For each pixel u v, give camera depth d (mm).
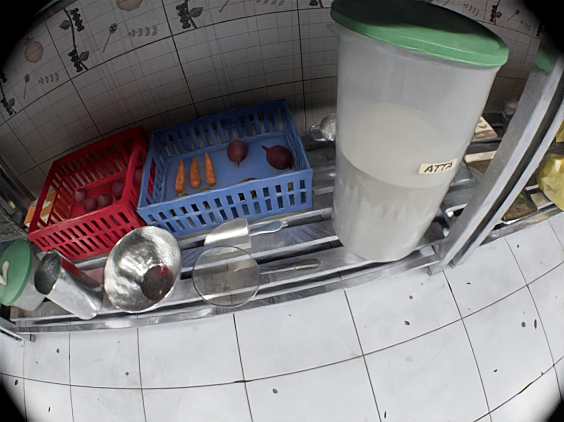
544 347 614
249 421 644
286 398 676
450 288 796
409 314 771
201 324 810
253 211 787
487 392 592
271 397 680
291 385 696
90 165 891
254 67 849
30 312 694
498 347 661
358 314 791
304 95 980
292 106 1011
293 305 825
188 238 813
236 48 778
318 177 896
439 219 937
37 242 669
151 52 710
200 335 791
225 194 708
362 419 622
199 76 830
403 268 728
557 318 653
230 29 719
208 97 905
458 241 630
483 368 637
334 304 815
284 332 782
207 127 911
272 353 751
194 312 710
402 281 831
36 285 541
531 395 538
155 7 591
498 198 544
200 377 719
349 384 682
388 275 723
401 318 768
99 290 710
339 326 777
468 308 750
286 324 795
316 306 817
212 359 749
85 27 552
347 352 734
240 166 935
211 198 708
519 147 366
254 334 785
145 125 925
